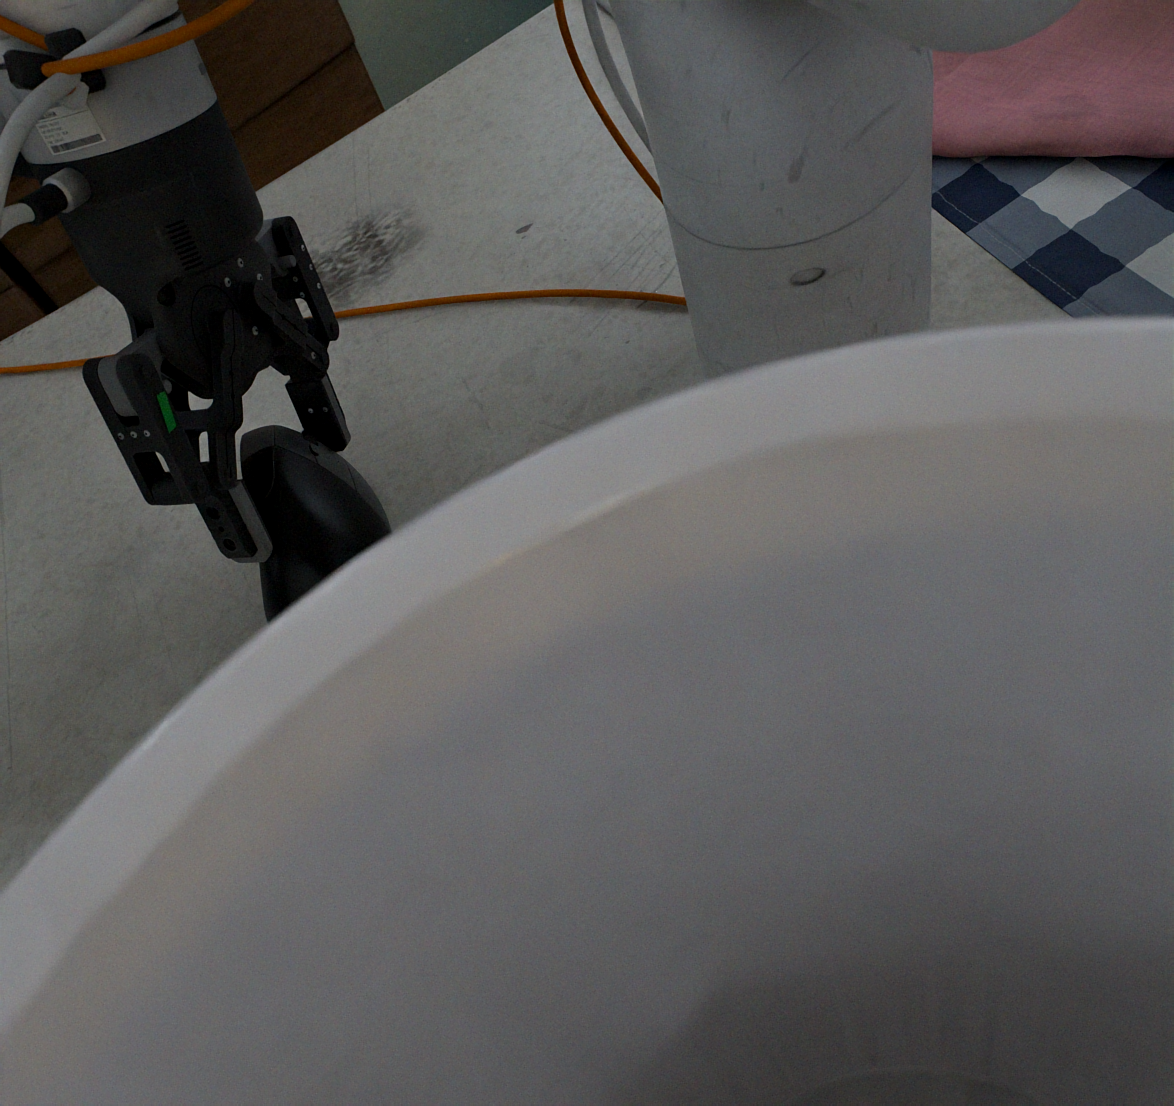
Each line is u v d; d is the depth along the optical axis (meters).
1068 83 0.540
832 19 0.284
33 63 0.341
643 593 0.151
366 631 0.137
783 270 0.319
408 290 0.625
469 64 0.750
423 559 0.138
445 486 0.525
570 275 0.587
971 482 0.135
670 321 0.541
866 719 0.181
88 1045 0.131
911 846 0.214
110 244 0.386
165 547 0.562
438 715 0.151
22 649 0.550
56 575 0.576
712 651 0.164
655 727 0.175
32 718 0.521
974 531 0.142
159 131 0.373
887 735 0.184
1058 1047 0.275
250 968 0.149
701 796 0.194
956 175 0.533
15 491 0.629
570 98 0.686
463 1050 0.198
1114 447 0.125
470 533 0.138
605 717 0.169
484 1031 0.200
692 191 0.313
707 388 0.136
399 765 0.152
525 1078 0.219
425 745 0.153
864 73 0.287
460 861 0.172
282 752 0.137
